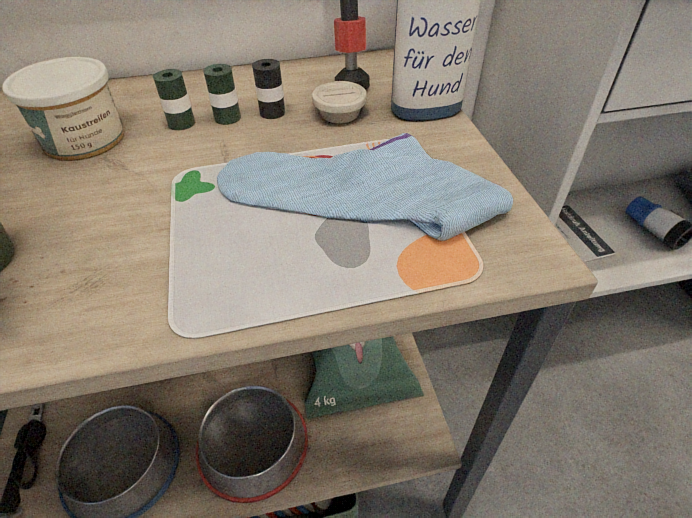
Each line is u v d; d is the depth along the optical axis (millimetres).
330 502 840
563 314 422
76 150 505
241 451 724
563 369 1066
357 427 754
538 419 984
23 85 480
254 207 449
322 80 640
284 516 840
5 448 741
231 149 524
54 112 471
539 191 664
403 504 874
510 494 882
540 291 372
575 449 939
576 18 534
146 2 608
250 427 751
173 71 529
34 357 337
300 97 607
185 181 480
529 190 689
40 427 752
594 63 518
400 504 874
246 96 611
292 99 603
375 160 457
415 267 389
